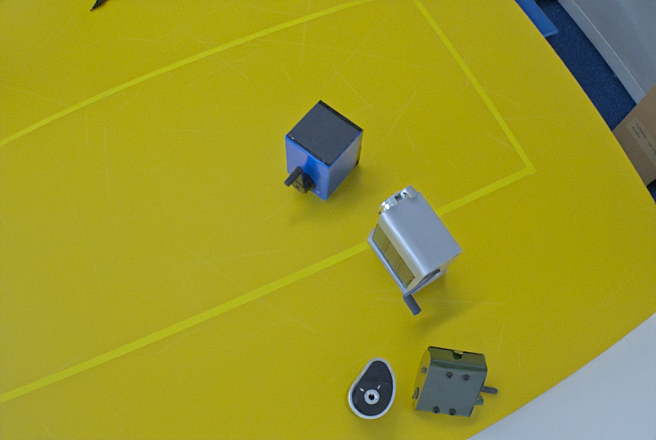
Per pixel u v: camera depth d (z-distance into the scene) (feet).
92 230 2.583
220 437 2.243
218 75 2.956
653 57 5.825
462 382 2.144
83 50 3.012
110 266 2.518
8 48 3.023
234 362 2.375
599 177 2.810
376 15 3.168
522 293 2.544
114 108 2.857
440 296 2.527
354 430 2.280
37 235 2.559
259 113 2.869
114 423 2.235
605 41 6.543
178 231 2.601
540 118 2.936
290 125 2.847
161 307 2.455
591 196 2.762
